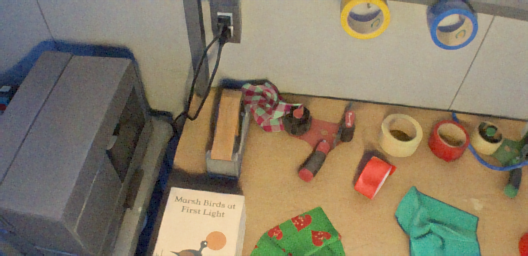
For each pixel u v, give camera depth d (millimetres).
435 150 1041
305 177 975
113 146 1173
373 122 1123
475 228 907
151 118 1195
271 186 1004
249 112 1114
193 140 1095
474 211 942
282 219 948
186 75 1224
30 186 766
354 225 933
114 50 1181
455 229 900
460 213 936
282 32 1046
